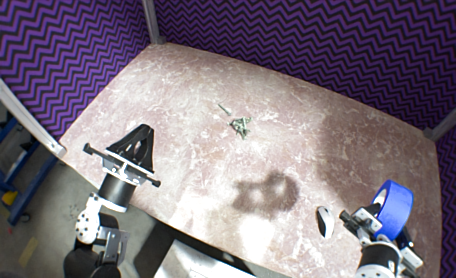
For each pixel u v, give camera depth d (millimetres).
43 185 1366
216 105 876
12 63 478
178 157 748
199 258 774
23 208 1130
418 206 648
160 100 887
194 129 812
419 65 644
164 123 824
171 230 1267
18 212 1092
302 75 955
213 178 711
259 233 619
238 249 593
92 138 781
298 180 712
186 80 953
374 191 687
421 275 511
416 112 796
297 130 821
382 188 370
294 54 888
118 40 889
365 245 261
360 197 677
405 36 599
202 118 840
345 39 731
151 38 1087
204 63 1019
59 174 1424
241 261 1180
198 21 944
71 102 773
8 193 1111
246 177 715
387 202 304
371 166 741
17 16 430
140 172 373
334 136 811
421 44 583
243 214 649
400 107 825
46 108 666
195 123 827
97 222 298
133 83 943
